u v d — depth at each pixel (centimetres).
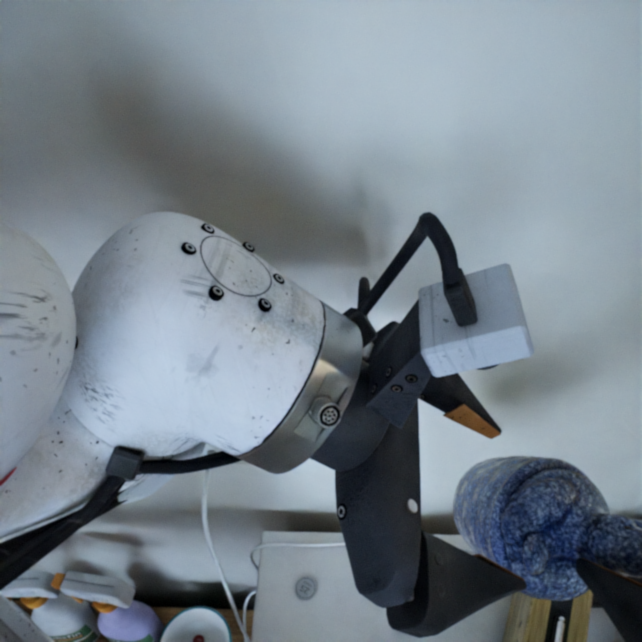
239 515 63.2
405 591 18.7
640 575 24.8
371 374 21.7
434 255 35.1
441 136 29.2
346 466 21.8
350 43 25.9
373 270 36.1
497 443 50.9
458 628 51.5
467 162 30.3
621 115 28.1
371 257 35.3
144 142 29.8
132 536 68.4
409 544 19.4
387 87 27.4
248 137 29.5
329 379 18.9
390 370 19.7
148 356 16.4
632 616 21.7
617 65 26.3
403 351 19.2
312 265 35.9
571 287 36.8
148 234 17.2
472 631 51.3
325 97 27.9
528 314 38.7
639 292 36.9
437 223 14.8
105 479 19.4
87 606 72.4
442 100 27.8
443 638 50.8
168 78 27.3
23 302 11.5
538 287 36.8
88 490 18.8
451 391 28.6
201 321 16.5
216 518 63.9
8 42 26.1
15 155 30.5
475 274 18.7
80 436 19.2
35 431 13.0
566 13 24.7
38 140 29.8
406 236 34.1
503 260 35.2
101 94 27.9
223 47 26.2
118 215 33.4
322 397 18.6
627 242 34.0
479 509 31.1
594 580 25.0
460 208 32.5
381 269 36.0
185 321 16.2
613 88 27.1
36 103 28.3
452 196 31.9
